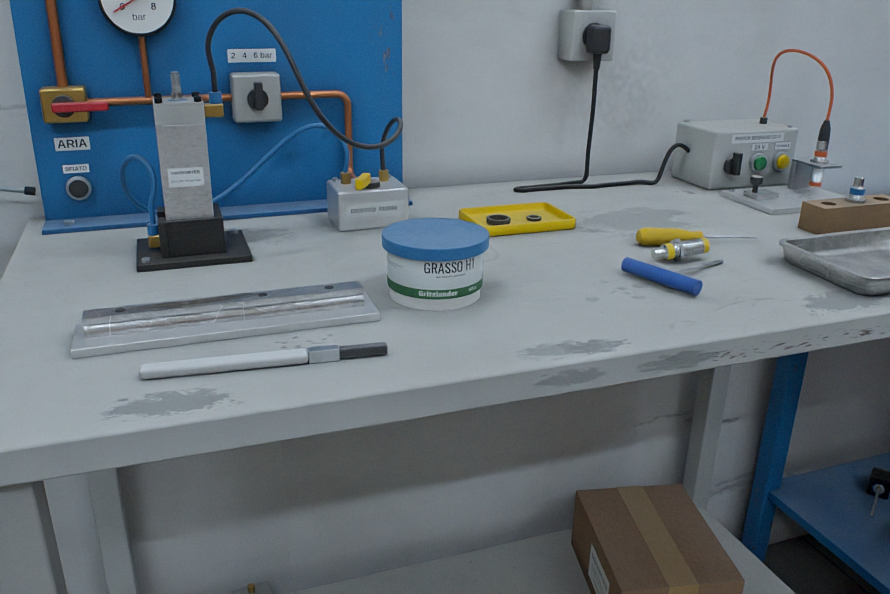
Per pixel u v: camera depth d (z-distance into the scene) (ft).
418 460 4.535
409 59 3.698
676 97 4.265
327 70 3.396
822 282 2.736
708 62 4.256
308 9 3.281
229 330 2.216
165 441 1.805
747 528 5.561
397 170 3.665
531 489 4.909
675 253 2.868
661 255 2.864
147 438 1.787
